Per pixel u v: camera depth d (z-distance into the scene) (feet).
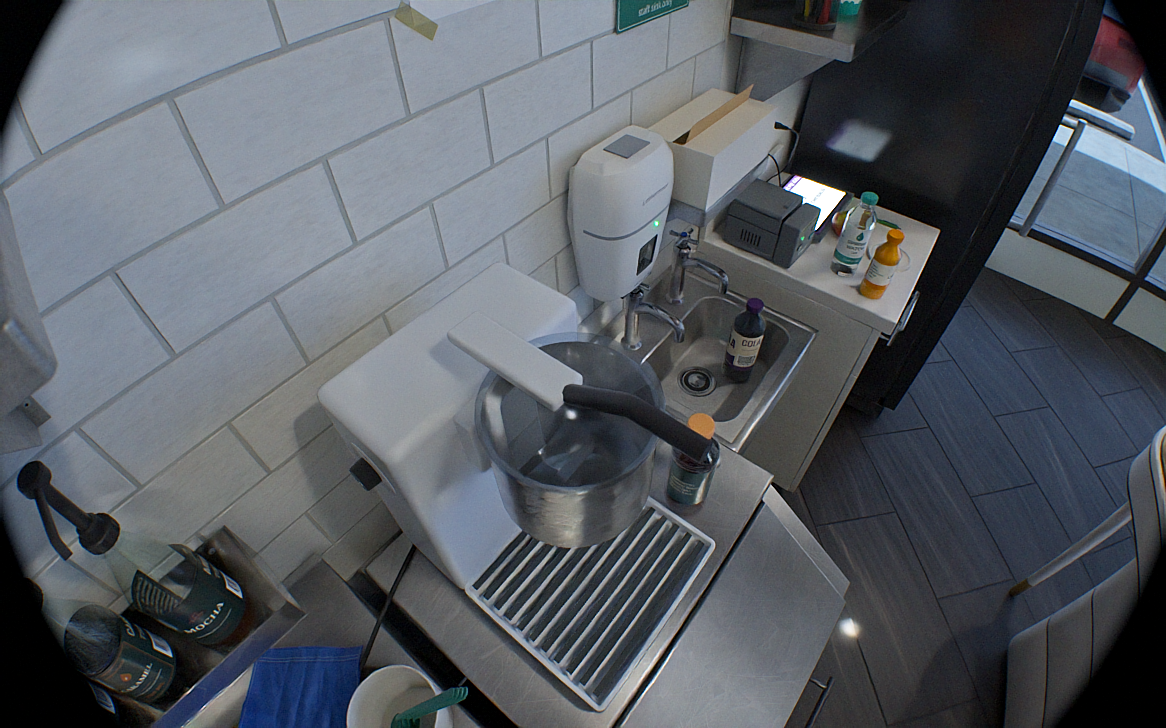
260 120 1.386
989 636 4.702
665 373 4.092
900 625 4.868
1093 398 6.651
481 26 1.825
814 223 4.028
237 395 1.698
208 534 1.817
